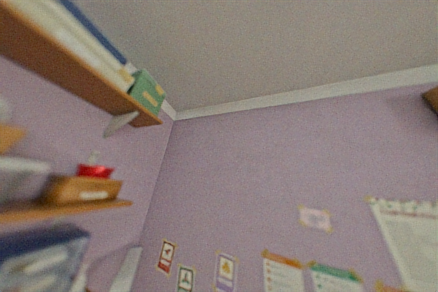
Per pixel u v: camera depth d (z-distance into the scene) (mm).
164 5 411
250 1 383
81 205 333
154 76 700
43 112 375
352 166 487
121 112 530
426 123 461
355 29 421
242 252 501
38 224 363
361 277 370
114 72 403
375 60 507
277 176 572
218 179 675
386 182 434
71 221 431
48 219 381
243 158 672
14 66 329
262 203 548
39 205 295
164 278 567
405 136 467
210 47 522
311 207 481
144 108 499
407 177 421
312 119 623
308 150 570
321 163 530
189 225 627
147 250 653
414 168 424
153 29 480
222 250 529
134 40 526
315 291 391
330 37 449
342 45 469
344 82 611
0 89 310
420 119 472
